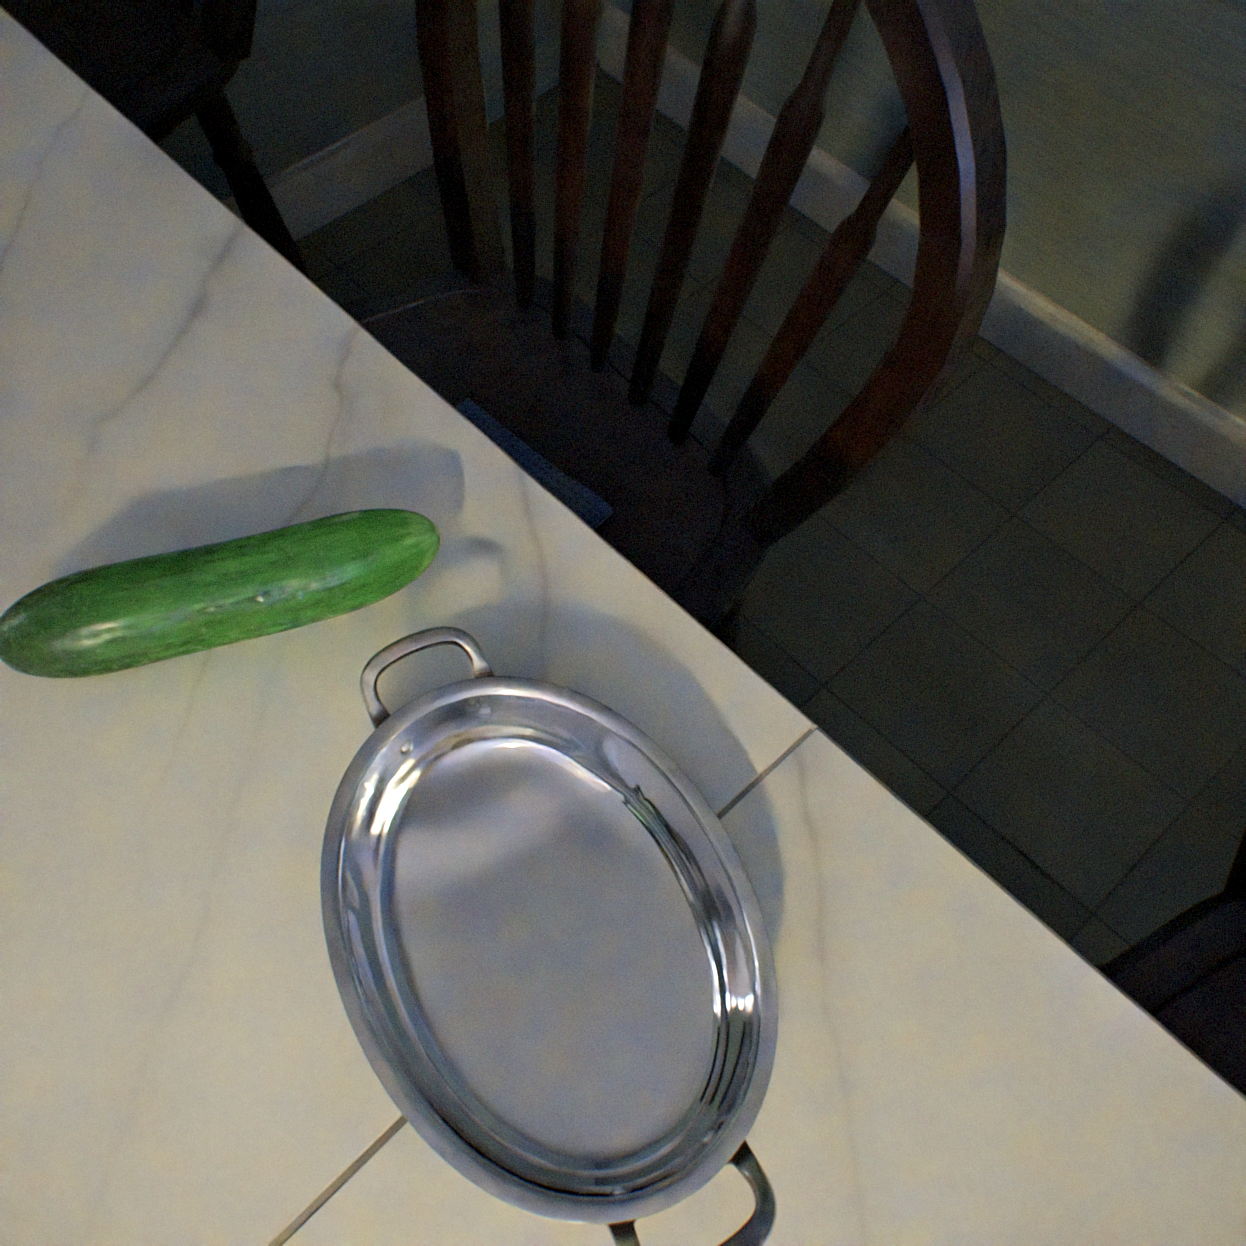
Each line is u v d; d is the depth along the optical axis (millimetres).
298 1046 396
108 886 420
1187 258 1538
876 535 1637
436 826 433
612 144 2020
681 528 849
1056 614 1584
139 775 441
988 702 1512
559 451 880
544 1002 404
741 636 1545
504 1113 386
